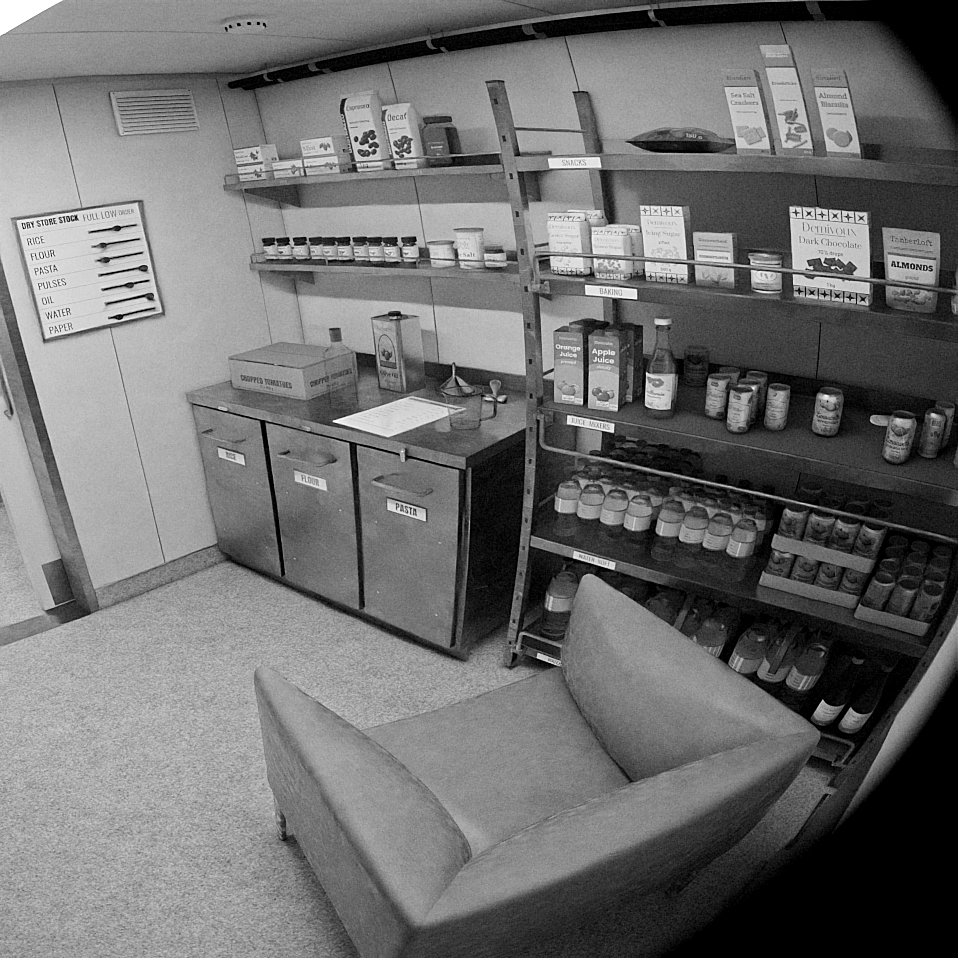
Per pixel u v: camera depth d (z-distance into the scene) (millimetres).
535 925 652
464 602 1890
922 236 768
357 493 2108
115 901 1289
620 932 847
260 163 2365
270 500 2444
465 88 1846
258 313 2728
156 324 2529
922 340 1033
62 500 2495
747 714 790
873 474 933
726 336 1507
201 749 1832
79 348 2411
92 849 1480
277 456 2330
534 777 1007
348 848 804
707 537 1338
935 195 884
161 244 2473
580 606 1266
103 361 2463
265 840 1439
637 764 919
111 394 2503
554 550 1680
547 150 1735
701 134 1105
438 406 2095
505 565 1954
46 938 1176
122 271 2400
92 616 2632
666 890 912
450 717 1255
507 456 1815
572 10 1418
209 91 2431
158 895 1296
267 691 1166
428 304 2311
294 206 2621
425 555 1935
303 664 2158
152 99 2316
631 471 1554
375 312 2513
